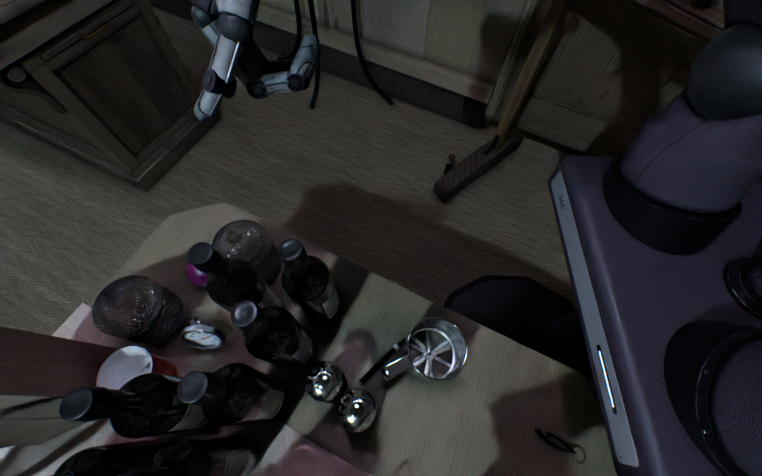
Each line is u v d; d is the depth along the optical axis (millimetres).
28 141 1741
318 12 1804
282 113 1908
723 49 360
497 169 1788
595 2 1312
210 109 253
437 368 638
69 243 1492
